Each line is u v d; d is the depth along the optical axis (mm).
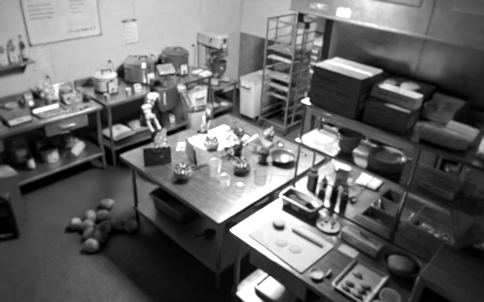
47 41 4854
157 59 6132
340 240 2970
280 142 4283
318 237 2968
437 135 2535
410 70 5343
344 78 2823
